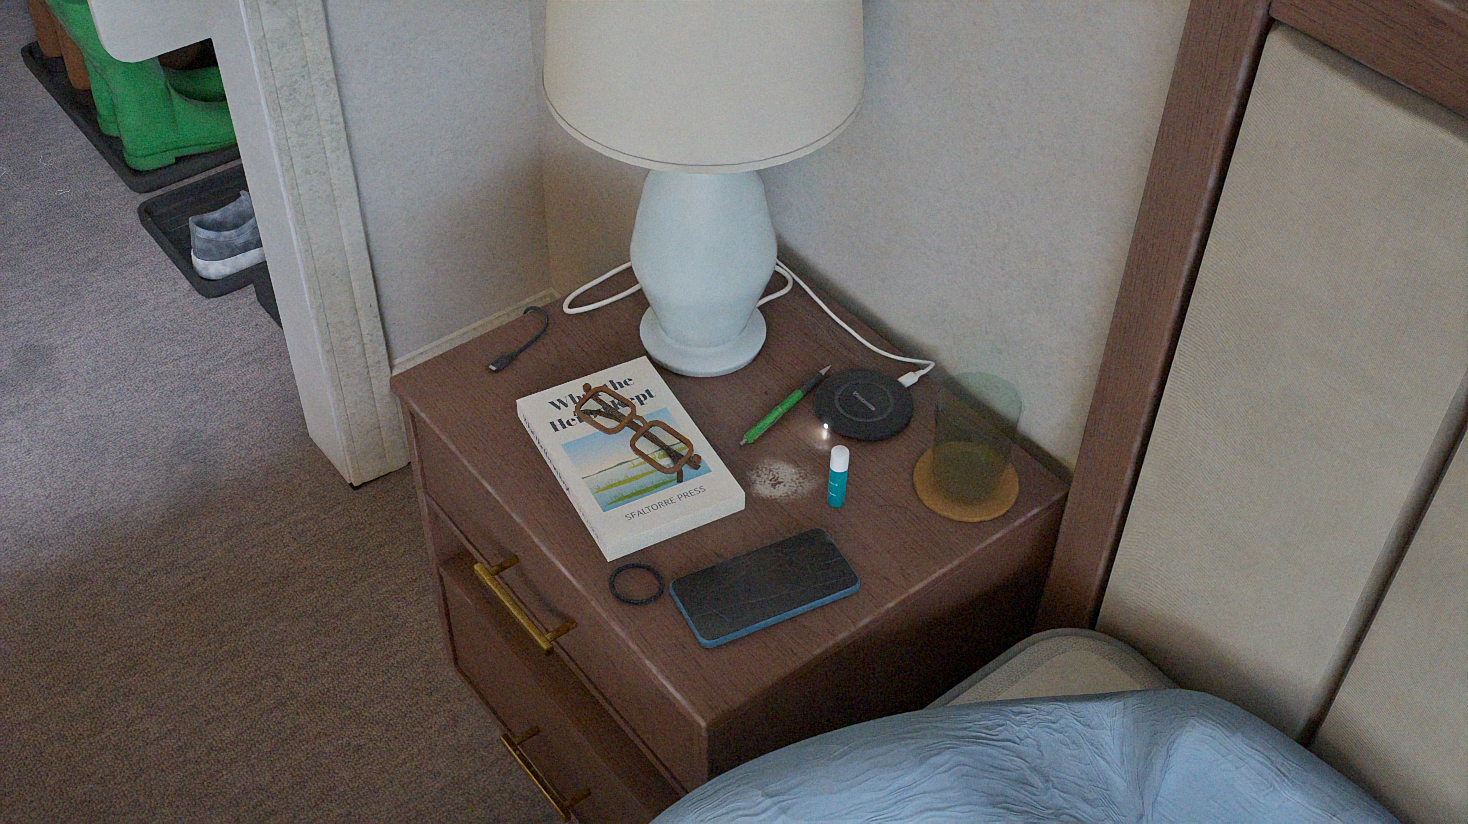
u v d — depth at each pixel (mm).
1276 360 1090
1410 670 1119
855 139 1527
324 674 2006
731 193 1407
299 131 1831
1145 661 1345
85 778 1892
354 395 2130
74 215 2671
